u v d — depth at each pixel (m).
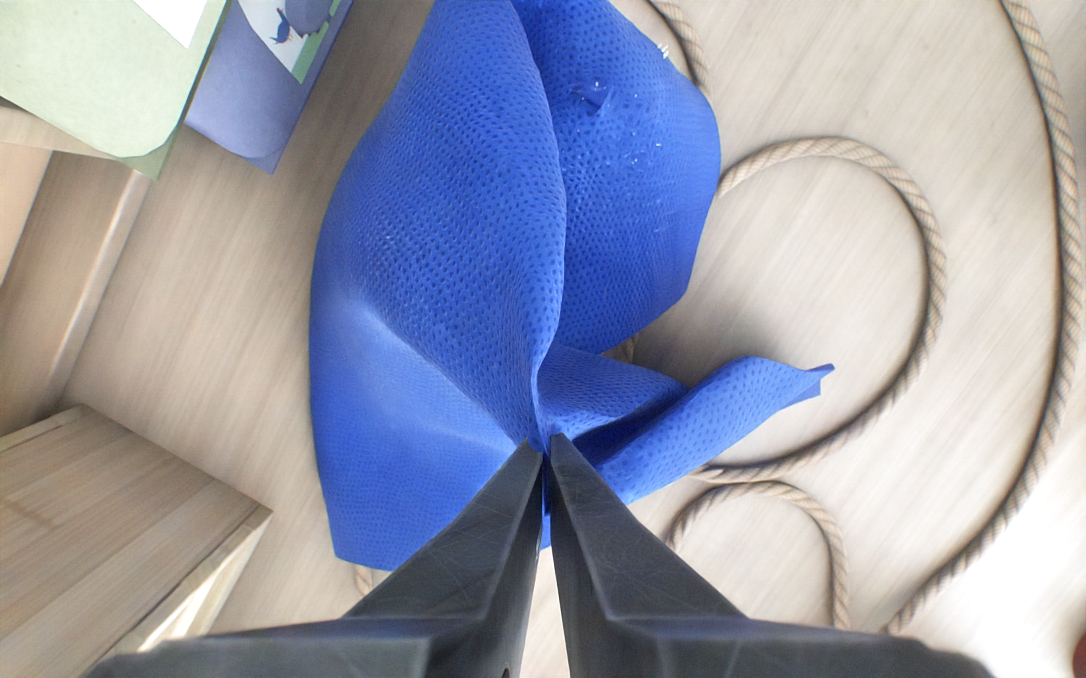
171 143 0.160
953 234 0.258
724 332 0.267
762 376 0.146
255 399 0.276
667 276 0.223
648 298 0.214
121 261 0.265
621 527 0.087
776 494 0.275
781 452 0.278
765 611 0.294
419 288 0.148
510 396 0.130
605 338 0.202
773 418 0.275
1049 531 0.284
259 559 0.292
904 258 0.260
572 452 0.112
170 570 0.227
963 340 0.267
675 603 0.072
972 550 0.280
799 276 0.262
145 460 0.268
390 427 0.252
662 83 0.192
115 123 0.146
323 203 0.259
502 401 0.134
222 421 0.279
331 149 0.254
